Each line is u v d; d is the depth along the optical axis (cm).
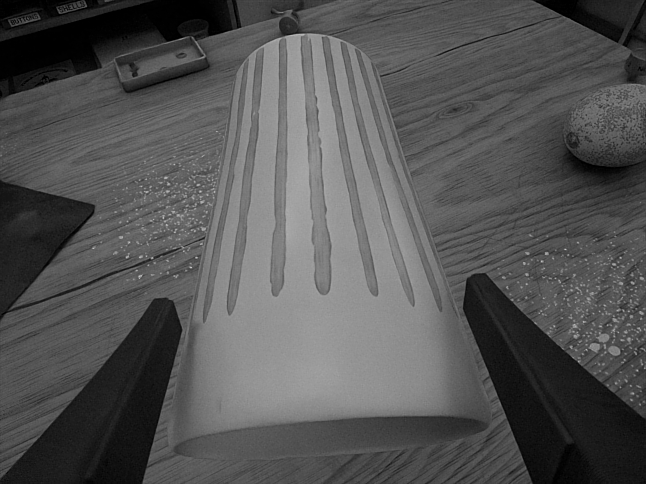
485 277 10.4
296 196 11.7
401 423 15.2
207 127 49.4
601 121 37.2
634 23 196.5
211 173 44.5
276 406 8.7
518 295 33.6
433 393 9.0
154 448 28.1
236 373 9.4
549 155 43.3
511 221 38.3
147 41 159.0
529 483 25.6
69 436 7.1
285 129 13.3
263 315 9.9
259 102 14.6
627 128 36.6
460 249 36.7
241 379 9.2
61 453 6.8
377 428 15.6
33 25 130.7
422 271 11.2
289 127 13.4
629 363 29.8
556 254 35.8
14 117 53.1
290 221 11.2
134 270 37.3
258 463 27.2
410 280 10.7
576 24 59.6
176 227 40.1
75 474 6.5
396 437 15.1
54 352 32.8
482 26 60.5
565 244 36.4
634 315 32.0
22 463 6.7
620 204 38.8
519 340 8.4
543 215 38.5
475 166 42.9
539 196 39.9
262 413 8.7
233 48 60.5
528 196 40.0
